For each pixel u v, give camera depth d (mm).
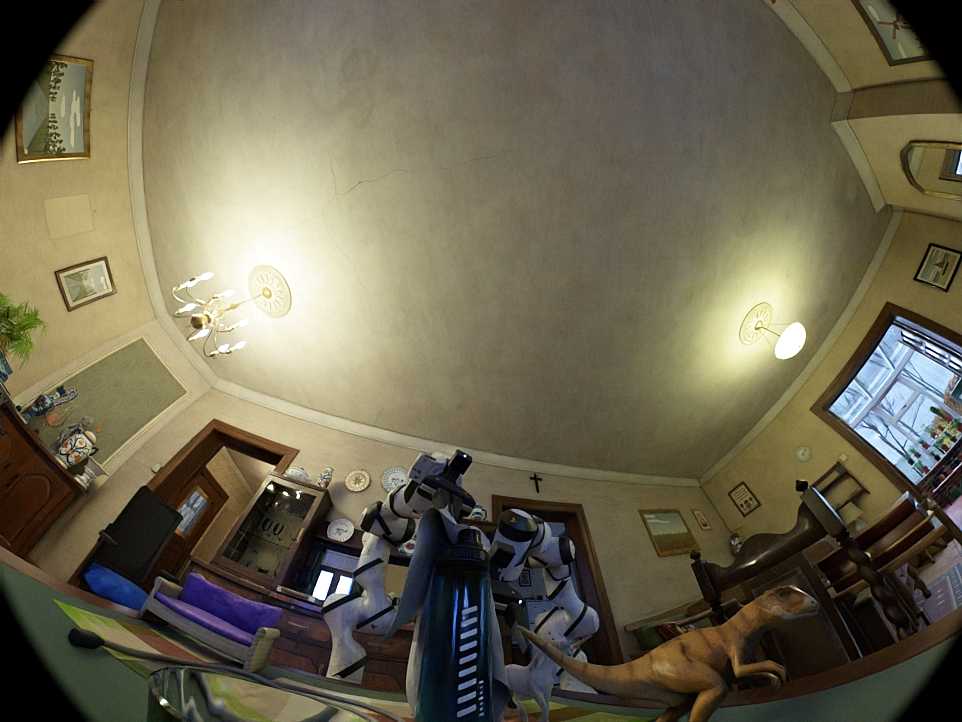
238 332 1950
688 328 1984
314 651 737
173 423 1637
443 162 1346
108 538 476
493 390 2346
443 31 882
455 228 1579
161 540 906
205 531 2568
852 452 1471
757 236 1485
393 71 1008
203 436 1720
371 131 1208
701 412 2599
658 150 1250
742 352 2125
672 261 1668
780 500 2175
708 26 685
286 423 2307
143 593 529
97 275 904
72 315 737
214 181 1207
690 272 1706
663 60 904
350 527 1703
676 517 2787
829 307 1765
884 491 994
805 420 2156
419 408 2471
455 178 1403
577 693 248
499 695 153
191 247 1452
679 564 2159
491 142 1285
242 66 786
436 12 804
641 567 2081
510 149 1308
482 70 1035
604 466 3101
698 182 1332
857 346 1605
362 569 651
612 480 3137
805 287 1675
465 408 2471
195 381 2014
